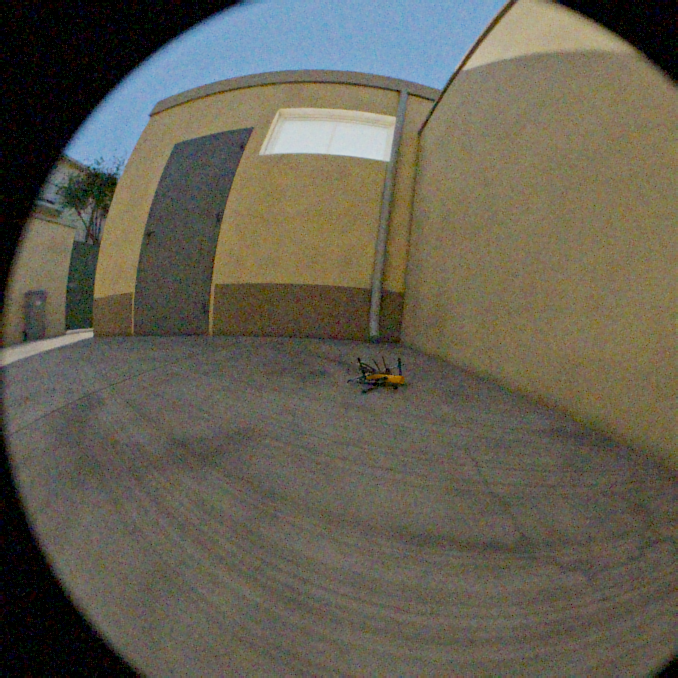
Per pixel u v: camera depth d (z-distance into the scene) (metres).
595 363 0.419
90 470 0.093
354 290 1.887
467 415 0.478
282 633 0.067
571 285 0.477
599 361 0.408
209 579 0.083
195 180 1.196
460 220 1.033
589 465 0.271
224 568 0.098
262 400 0.433
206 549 0.106
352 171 1.623
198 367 0.605
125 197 0.887
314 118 1.425
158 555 0.076
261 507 0.172
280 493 0.198
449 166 1.101
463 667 0.055
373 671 0.054
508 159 0.614
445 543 0.162
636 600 0.054
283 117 1.316
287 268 1.709
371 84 1.292
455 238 1.095
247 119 1.139
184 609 0.051
